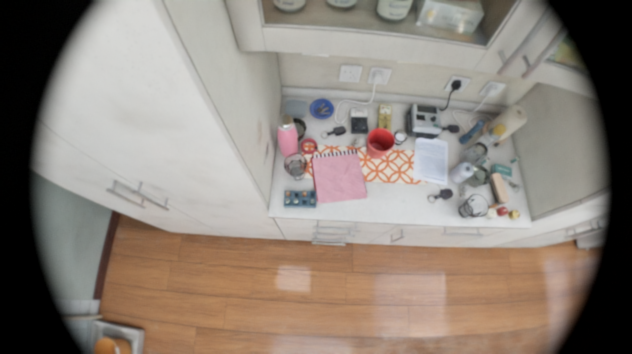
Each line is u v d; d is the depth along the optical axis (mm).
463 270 1733
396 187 1008
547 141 912
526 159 1027
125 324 1508
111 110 386
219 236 1751
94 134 461
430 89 1073
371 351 1535
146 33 252
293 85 1097
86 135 464
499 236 1329
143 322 1523
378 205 978
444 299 1660
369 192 996
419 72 987
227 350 1500
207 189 757
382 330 1582
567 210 809
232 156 537
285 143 917
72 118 404
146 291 1594
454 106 1147
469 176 962
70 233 1317
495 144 1084
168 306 1571
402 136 1058
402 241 1536
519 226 970
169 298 1589
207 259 1693
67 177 719
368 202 981
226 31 421
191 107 380
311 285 1664
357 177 1011
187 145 498
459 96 1097
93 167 628
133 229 1735
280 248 1740
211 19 355
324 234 1184
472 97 1095
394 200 988
